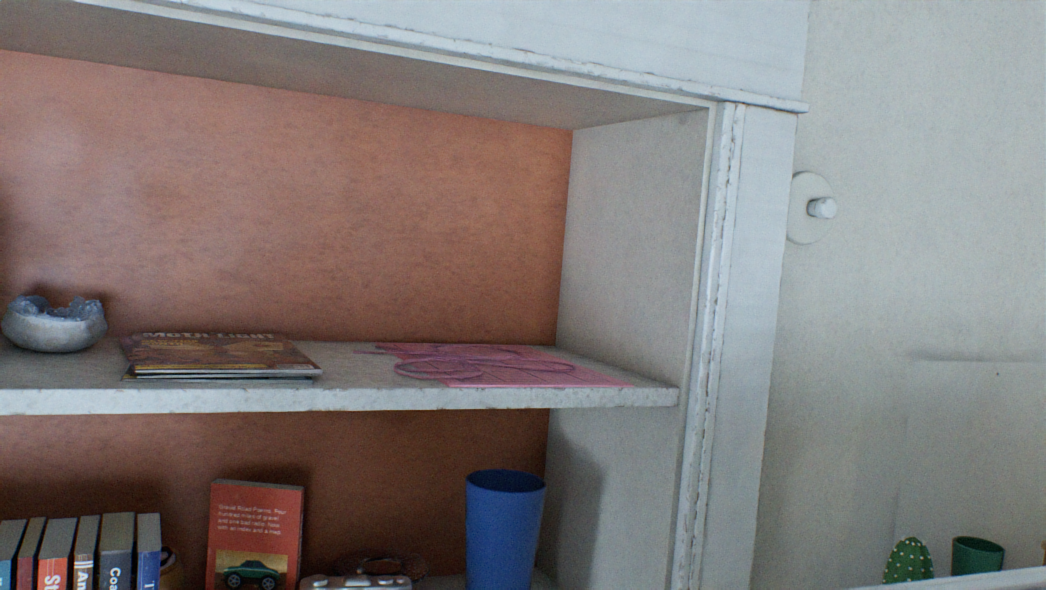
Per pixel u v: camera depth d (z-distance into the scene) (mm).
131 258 1027
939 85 1100
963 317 1162
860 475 1111
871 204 1071
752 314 985
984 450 1207
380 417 1176
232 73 987
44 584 768
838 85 1030
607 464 1126
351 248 1136
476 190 1201
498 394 888
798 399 1054
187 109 1036
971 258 1157
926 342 1137
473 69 845
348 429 1159
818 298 1051
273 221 1091
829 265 1053
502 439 1257
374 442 1176
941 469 1174
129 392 741
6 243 971
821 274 1049
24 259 980
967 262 1154
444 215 1185
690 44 914
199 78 1038
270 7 727
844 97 1036
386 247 1155
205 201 1055
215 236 1064
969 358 1175
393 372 932
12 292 979
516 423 1264
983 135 1142
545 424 1284
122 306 1028
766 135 968
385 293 1161
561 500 1239
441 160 1175
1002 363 1204
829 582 1107
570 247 1247
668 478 998
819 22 1009
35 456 1005
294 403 801
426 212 1174
